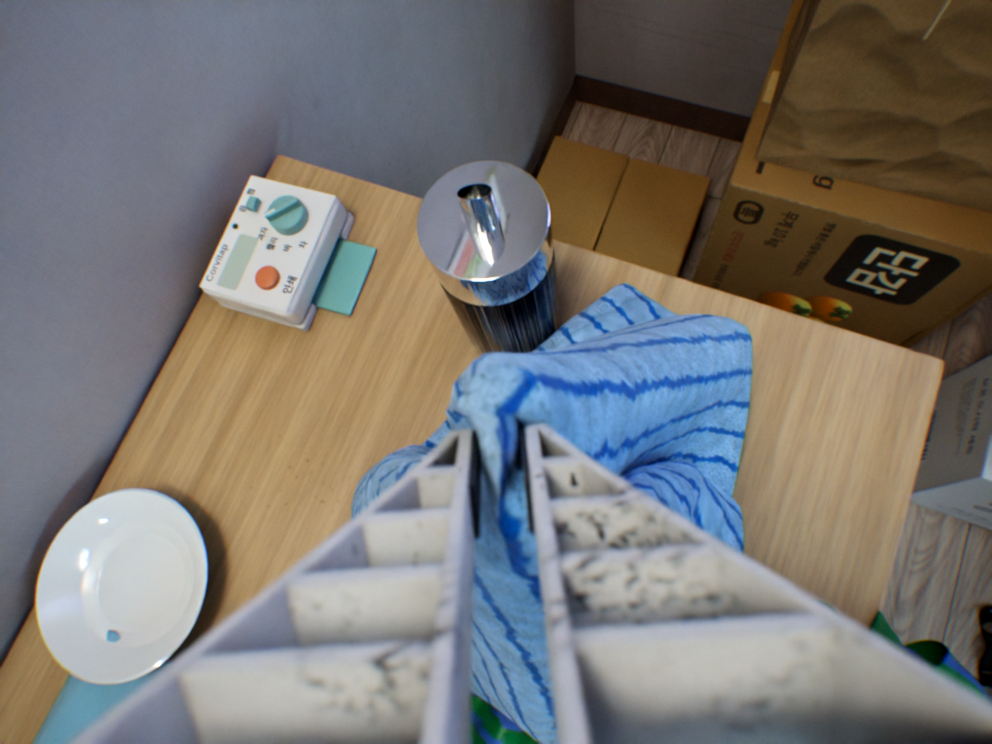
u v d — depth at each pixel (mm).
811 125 740
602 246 1094
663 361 244
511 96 994
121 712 70
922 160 730
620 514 103
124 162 401
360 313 471
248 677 75
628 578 88
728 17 1029
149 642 414
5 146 332
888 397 405
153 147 417
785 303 1050
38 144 348
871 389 408
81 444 443
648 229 1092
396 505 113
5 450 391
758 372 420
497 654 259
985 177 719
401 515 105
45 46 334
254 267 454
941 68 615
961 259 782
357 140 636
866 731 72
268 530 434
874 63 635
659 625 75
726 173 1264
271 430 454
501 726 349
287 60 506
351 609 90
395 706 76
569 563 88
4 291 357
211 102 449
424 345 457
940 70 617
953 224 770
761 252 940
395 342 460
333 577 90
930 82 632
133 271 435
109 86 375
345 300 471
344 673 75
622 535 104
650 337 270
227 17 437
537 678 259
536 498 106
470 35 791
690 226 1083
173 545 433
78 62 353
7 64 320
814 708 76
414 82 702
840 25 610
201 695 76
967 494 914
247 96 479
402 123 708
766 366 421
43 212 363
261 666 75
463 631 85
